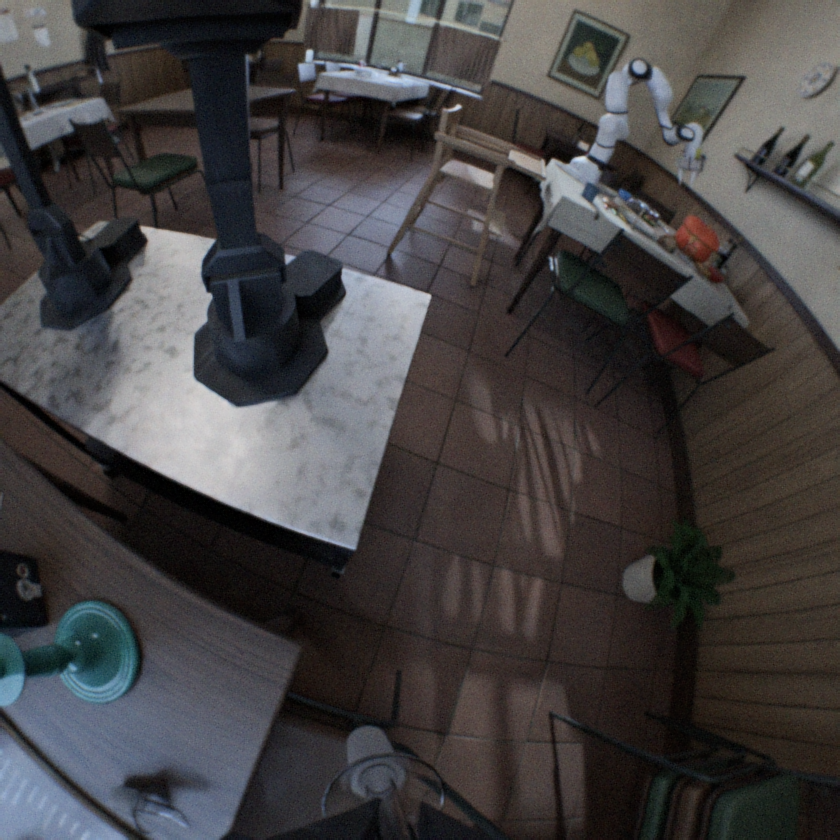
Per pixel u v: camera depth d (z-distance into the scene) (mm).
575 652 909
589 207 1123
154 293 475
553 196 1238
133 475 724
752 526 877
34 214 281
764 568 749
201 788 147
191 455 360
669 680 864
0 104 149
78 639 162
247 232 287
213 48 118
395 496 1108
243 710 201
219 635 233
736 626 747
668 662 909
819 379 734
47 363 355
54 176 1834
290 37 2577
